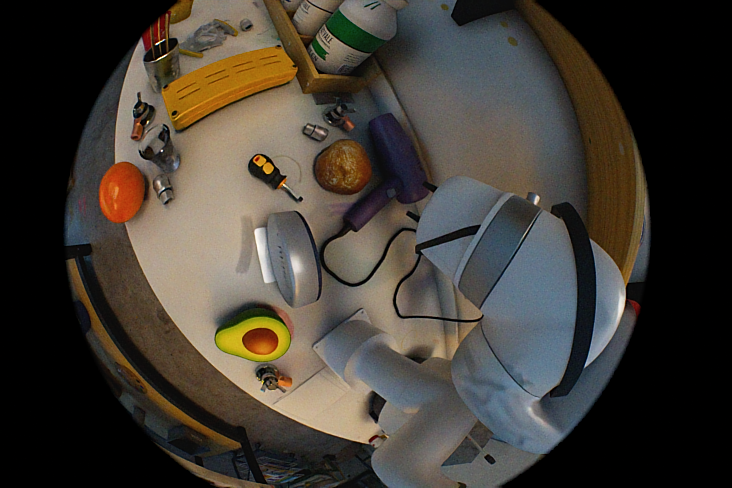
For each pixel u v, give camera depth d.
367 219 0.309
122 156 0.080
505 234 0.067
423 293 0.482
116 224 0.372
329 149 0.262
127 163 0.073
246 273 0.224
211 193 0.192
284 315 0.255
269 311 0.210
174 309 0.149
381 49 0.279
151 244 0.133
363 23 0.137
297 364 0.260
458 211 0.103
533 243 0.055
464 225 0.097
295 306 0.164
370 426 0.376
